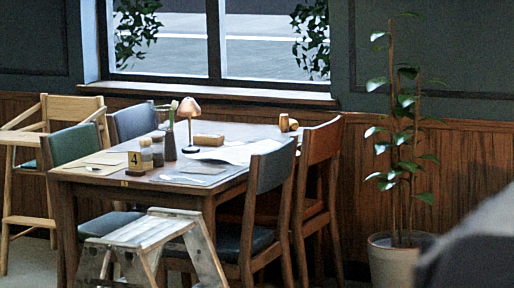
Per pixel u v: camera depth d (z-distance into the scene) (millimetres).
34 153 6262
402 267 4982
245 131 5402
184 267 4646
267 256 4733
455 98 5214
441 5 5165
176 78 5977
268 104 5611
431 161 5312
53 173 4685
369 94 5384
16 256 6034
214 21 5826
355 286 5502
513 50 5064
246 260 4527
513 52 5066
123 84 6013
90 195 4688
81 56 6020
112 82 6086
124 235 3783
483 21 5097
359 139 5442
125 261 3627
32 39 6136
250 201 4473
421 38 5231
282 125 5345
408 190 5384
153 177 4568
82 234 4877
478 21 5107
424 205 5364
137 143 5195
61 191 4727
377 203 5461
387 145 5025
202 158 4808
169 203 4532
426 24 5210
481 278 943
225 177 4525
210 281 3980
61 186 4723
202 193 4401
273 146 5043
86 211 6182
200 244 3969
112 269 5282
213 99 5733
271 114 5606
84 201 6175
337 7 5374
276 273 5717
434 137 5286
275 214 5077
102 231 4863
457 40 5163
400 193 5112
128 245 3612
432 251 1017
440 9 5170
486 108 5162
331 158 5519
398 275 4995
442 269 956
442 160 5289
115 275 5720
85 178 4621
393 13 5265
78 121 6098
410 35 5250
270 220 5063
